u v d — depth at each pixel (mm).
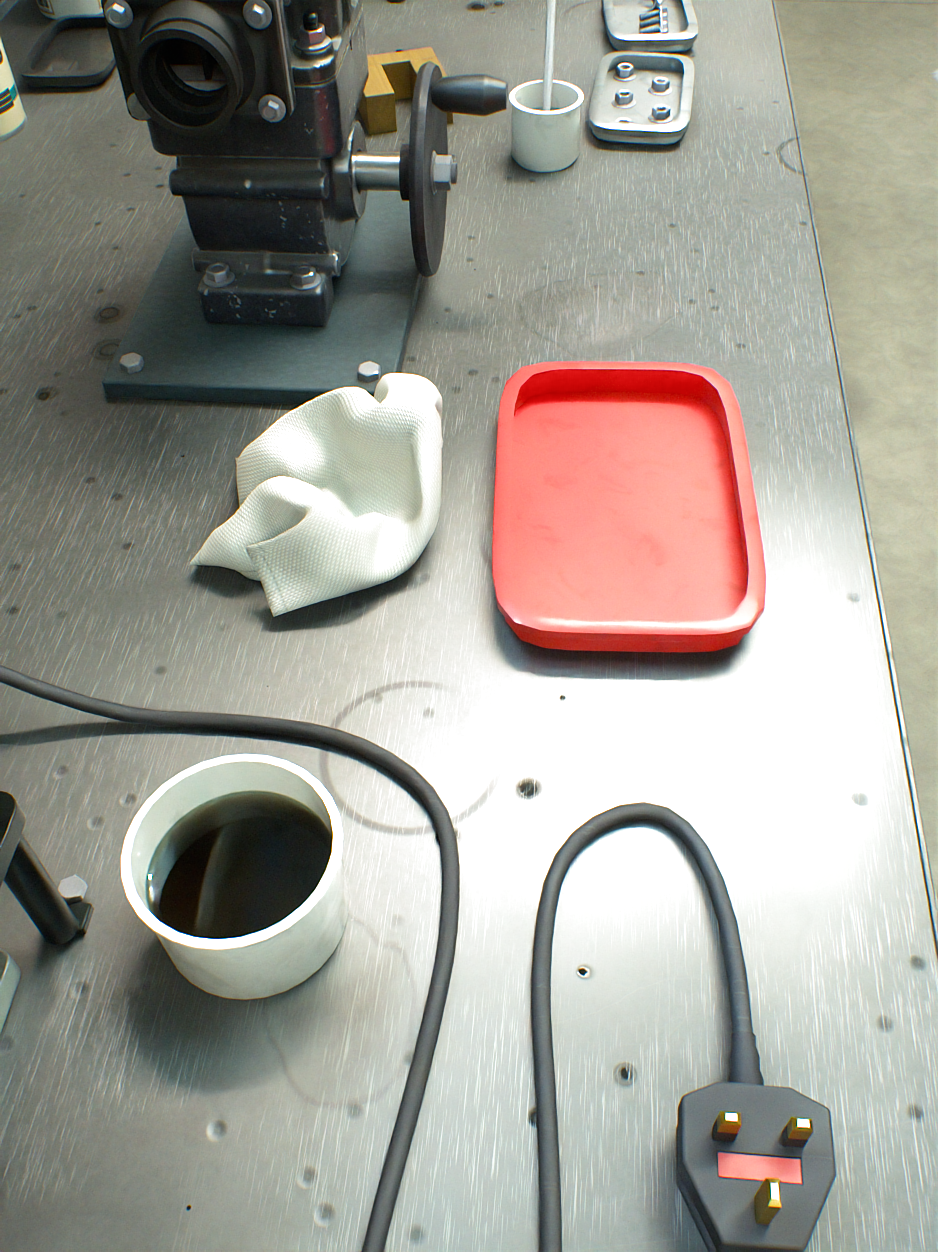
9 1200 390
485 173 824
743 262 744
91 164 848
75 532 599
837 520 590
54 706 526
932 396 2056
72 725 519
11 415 662
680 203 792
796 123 862
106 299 735
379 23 995
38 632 555
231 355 673
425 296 727
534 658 537
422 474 556
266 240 667
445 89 635
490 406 656
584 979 436
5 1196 391
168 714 513
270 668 537
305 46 584
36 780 500
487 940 448
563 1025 425
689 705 518
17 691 532
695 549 574
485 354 687
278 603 546
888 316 2214
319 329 687
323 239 662
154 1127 405
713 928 448
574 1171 392
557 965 440
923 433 1992
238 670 537
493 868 468
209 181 633
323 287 673
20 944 451
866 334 2178
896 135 2670
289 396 656
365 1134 402
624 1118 403
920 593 1756
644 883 462
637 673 530
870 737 504
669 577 562
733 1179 362
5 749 511
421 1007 431
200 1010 432
